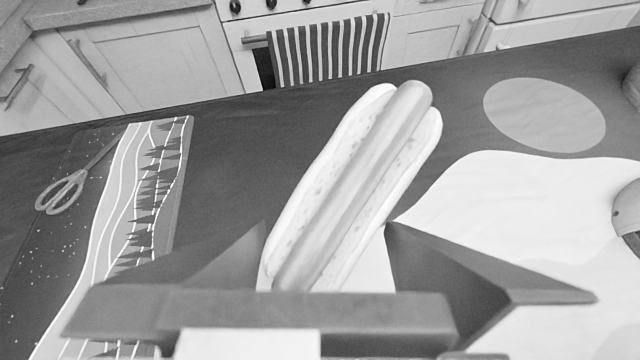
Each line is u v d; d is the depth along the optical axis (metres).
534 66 0.582
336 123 0.527
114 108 1.151
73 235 0.427
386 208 0.143
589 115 0.498
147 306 0.054
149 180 0.477
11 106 0.794
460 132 0.495
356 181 0.137
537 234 0.384
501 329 0.325
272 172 0.473
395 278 0.135
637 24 1.305
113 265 0.396
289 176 0.466
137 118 0.572
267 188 0.455
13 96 0.751
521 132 0.486
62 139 0.551
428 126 0.140
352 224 0.151
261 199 0.444
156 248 0.406
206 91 1.171
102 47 0.965
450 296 0.082
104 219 0.439
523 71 0.576
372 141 0.138
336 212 0.137
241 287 0.106
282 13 0.961
